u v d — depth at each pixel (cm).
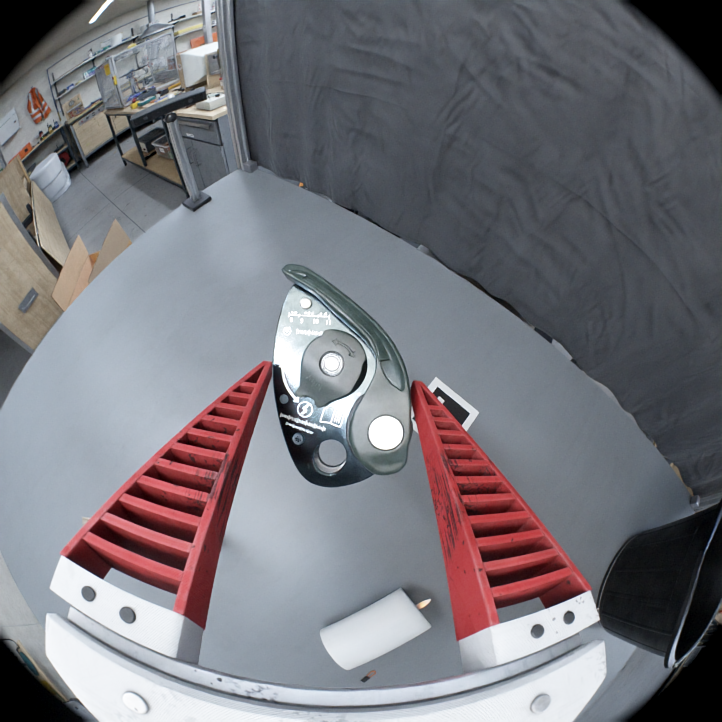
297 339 15.6
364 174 54.8
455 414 46.4
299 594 33.9
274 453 42.4
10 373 118.4
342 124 46.4
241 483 40.1
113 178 211.7
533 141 29.5
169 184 197.5
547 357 51.9
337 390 14.4
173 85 143.5
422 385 15.1
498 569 6.5
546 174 32.2
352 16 24.9
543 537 7.5
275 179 69.2
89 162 243.5
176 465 8.0
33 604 18.3
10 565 20.4
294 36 32.7
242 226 61.0
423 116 36.7
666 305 29.0
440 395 47.6
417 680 27.4
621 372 44.6
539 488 41.7
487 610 5.3
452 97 31.4
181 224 61.4
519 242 44.1
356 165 53.7
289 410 15.3
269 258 57.2
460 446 11.2
